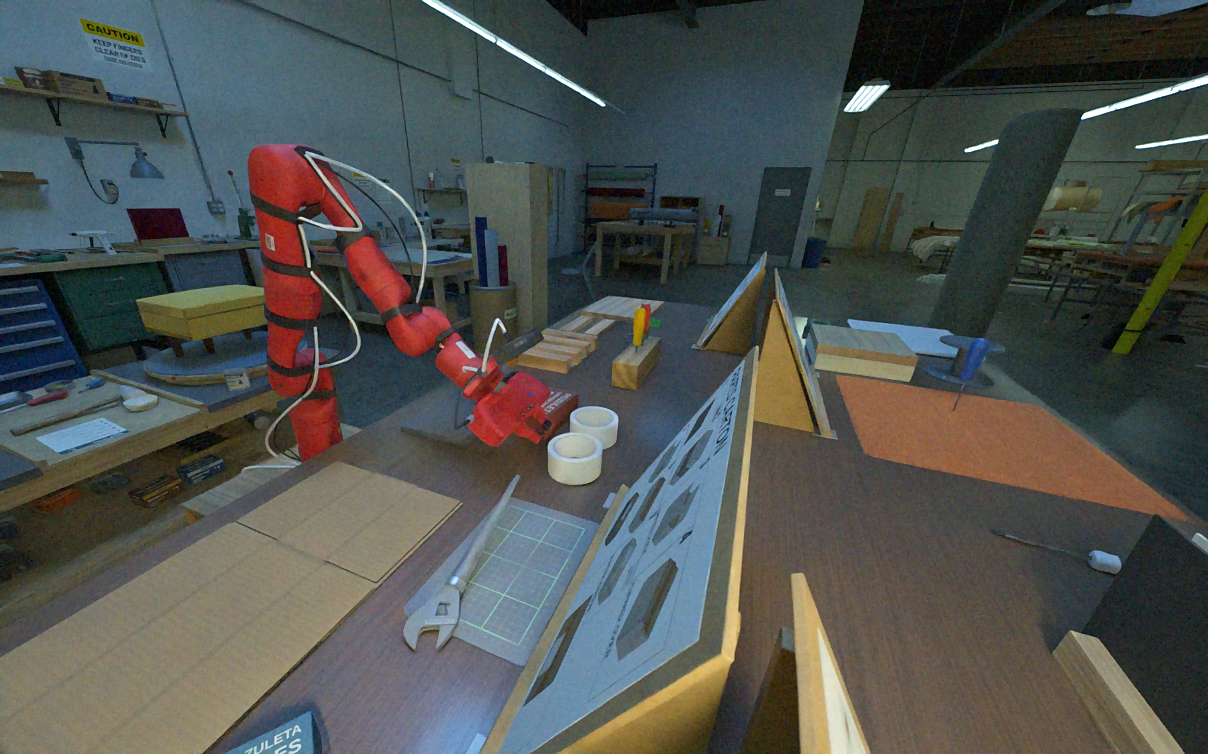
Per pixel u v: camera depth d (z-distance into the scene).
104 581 0.537
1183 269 4.568
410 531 0.623
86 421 1.479
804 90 8.337
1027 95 11.852
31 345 2.414
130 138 3.146
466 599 0.528
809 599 0.208
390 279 0.740
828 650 0.214
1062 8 8.188
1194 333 4.267
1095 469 0.845
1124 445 2.677
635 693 0.218
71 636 0.464
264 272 0.755
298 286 0.768
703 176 9.550
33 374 2.460
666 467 0.543
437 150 5.976
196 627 0.478
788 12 7.999
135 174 2.696
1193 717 0.364
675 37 8.789
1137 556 0.432
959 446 0.910
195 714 0.399
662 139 9.579
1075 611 0.543
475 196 3.685
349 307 4.152
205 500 0.962
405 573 0.563
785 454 0.862
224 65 3.582
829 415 1.028
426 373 3.372
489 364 0.724
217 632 0.473
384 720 0.406
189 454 1.974
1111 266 5.106
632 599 0.319
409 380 3.236
